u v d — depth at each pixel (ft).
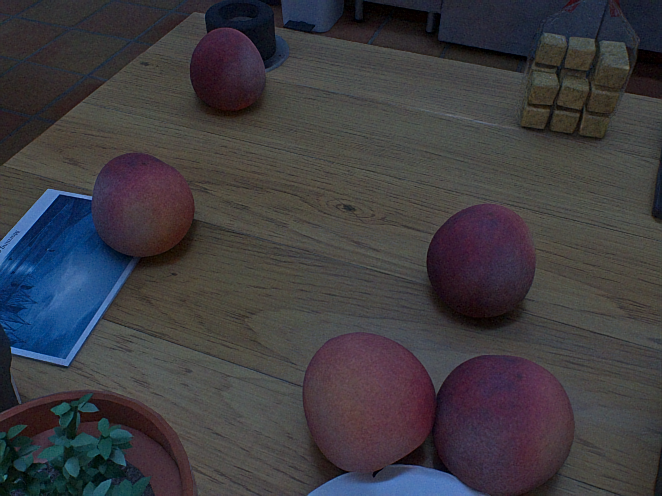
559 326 1.341
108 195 1.339
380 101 1.976
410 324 1.342
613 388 1.233
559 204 1.625
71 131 1.842
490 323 1.346
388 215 1.590
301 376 1.247
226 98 1.828
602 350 1.298
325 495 1.019
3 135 6.912
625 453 1.136
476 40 8.079
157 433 0.849
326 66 2.125
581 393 1.224
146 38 8.553
